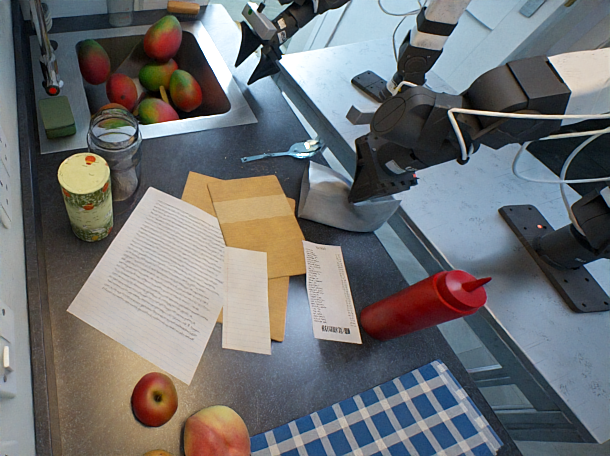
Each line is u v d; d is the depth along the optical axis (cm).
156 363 51.4
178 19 103.0
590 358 52.2
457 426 47.6
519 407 56.9
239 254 60.9
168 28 91.5
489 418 49.5
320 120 80.9
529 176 71.7
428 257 63.4
